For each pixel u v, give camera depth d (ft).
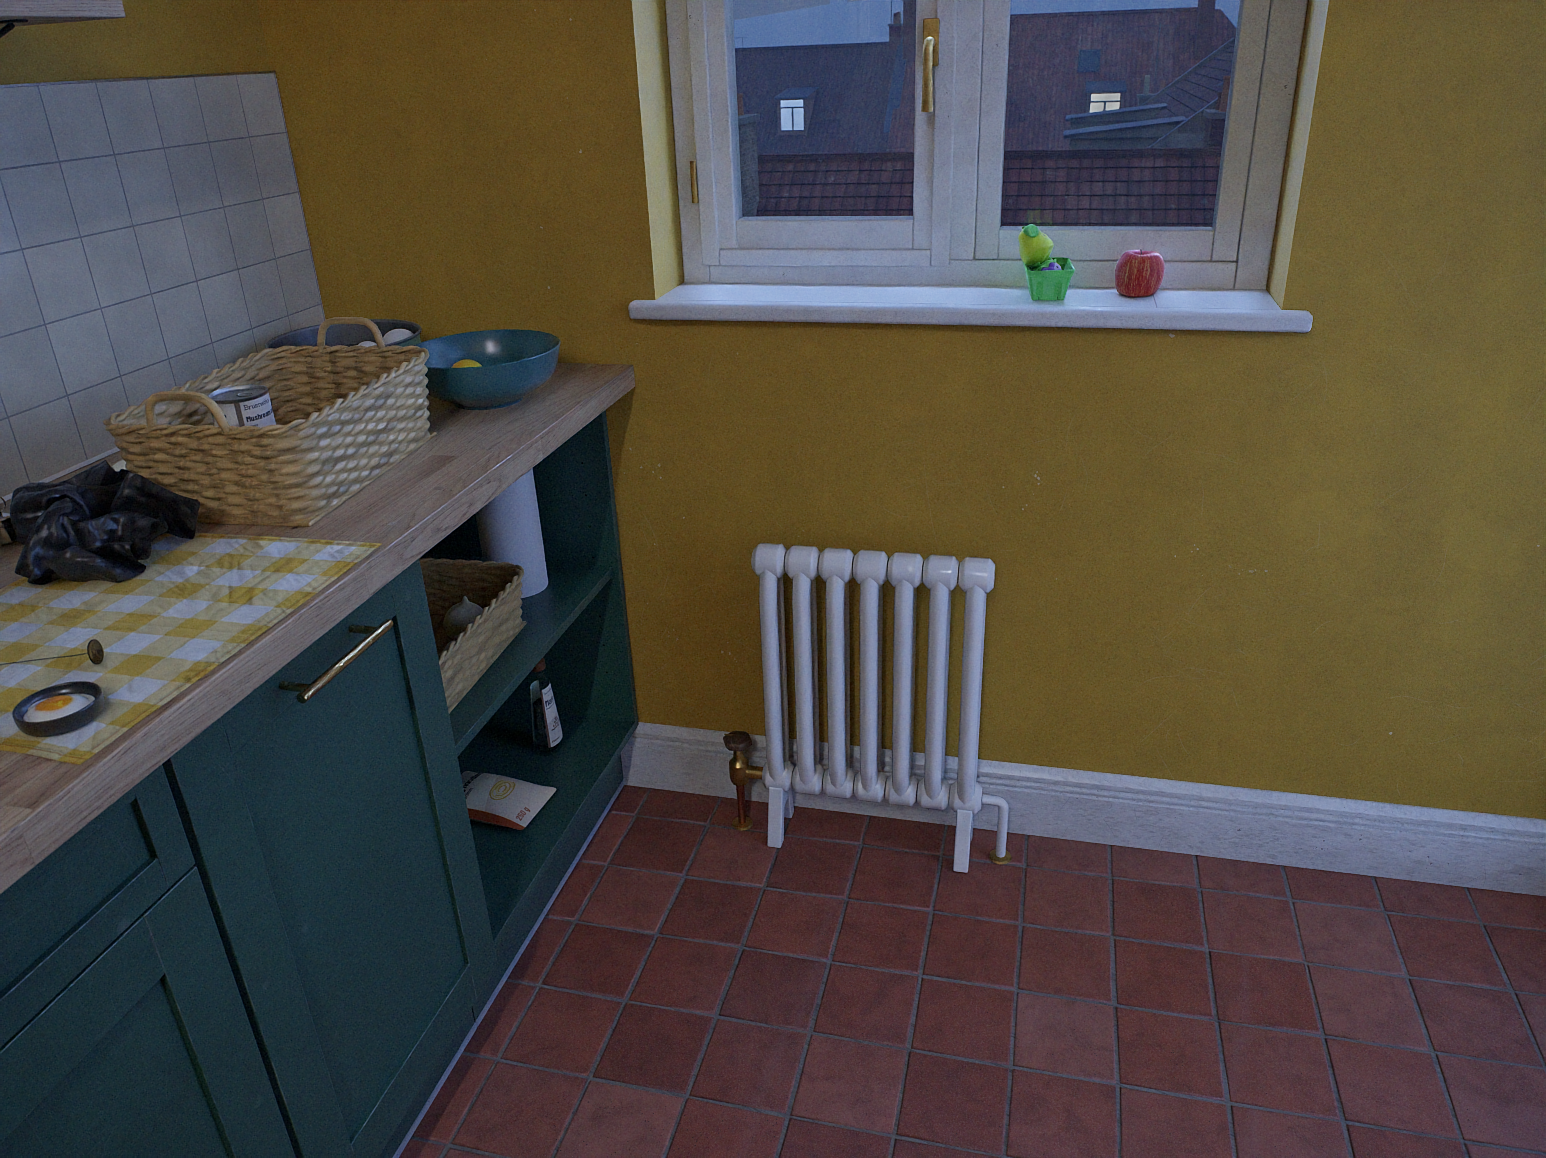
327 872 4.157
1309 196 5.191
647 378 6.430
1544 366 5.249
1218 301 5.645
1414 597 5.877
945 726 6.665
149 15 5.329
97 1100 3.150
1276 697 6.317
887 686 6.926
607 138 5.889
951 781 7.055
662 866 6.937
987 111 5.865
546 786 6.714
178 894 3.378
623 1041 5.710
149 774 3.232
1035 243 5.750
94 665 3.366
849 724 6.834
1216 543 6.019
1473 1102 5.165
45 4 4.058
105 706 3.144
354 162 6.300
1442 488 5.605
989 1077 5.421
